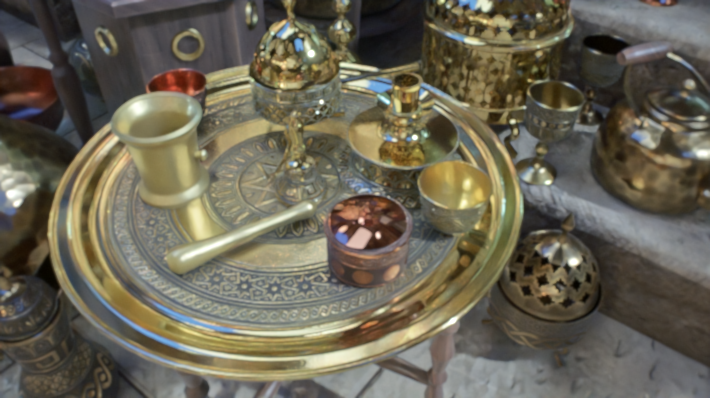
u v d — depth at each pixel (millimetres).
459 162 509
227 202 541
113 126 491
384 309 448
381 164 517
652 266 758
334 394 762
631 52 778
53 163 759
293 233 510
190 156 519
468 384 772
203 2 747
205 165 583
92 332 834
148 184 527
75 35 1547
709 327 747
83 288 453
